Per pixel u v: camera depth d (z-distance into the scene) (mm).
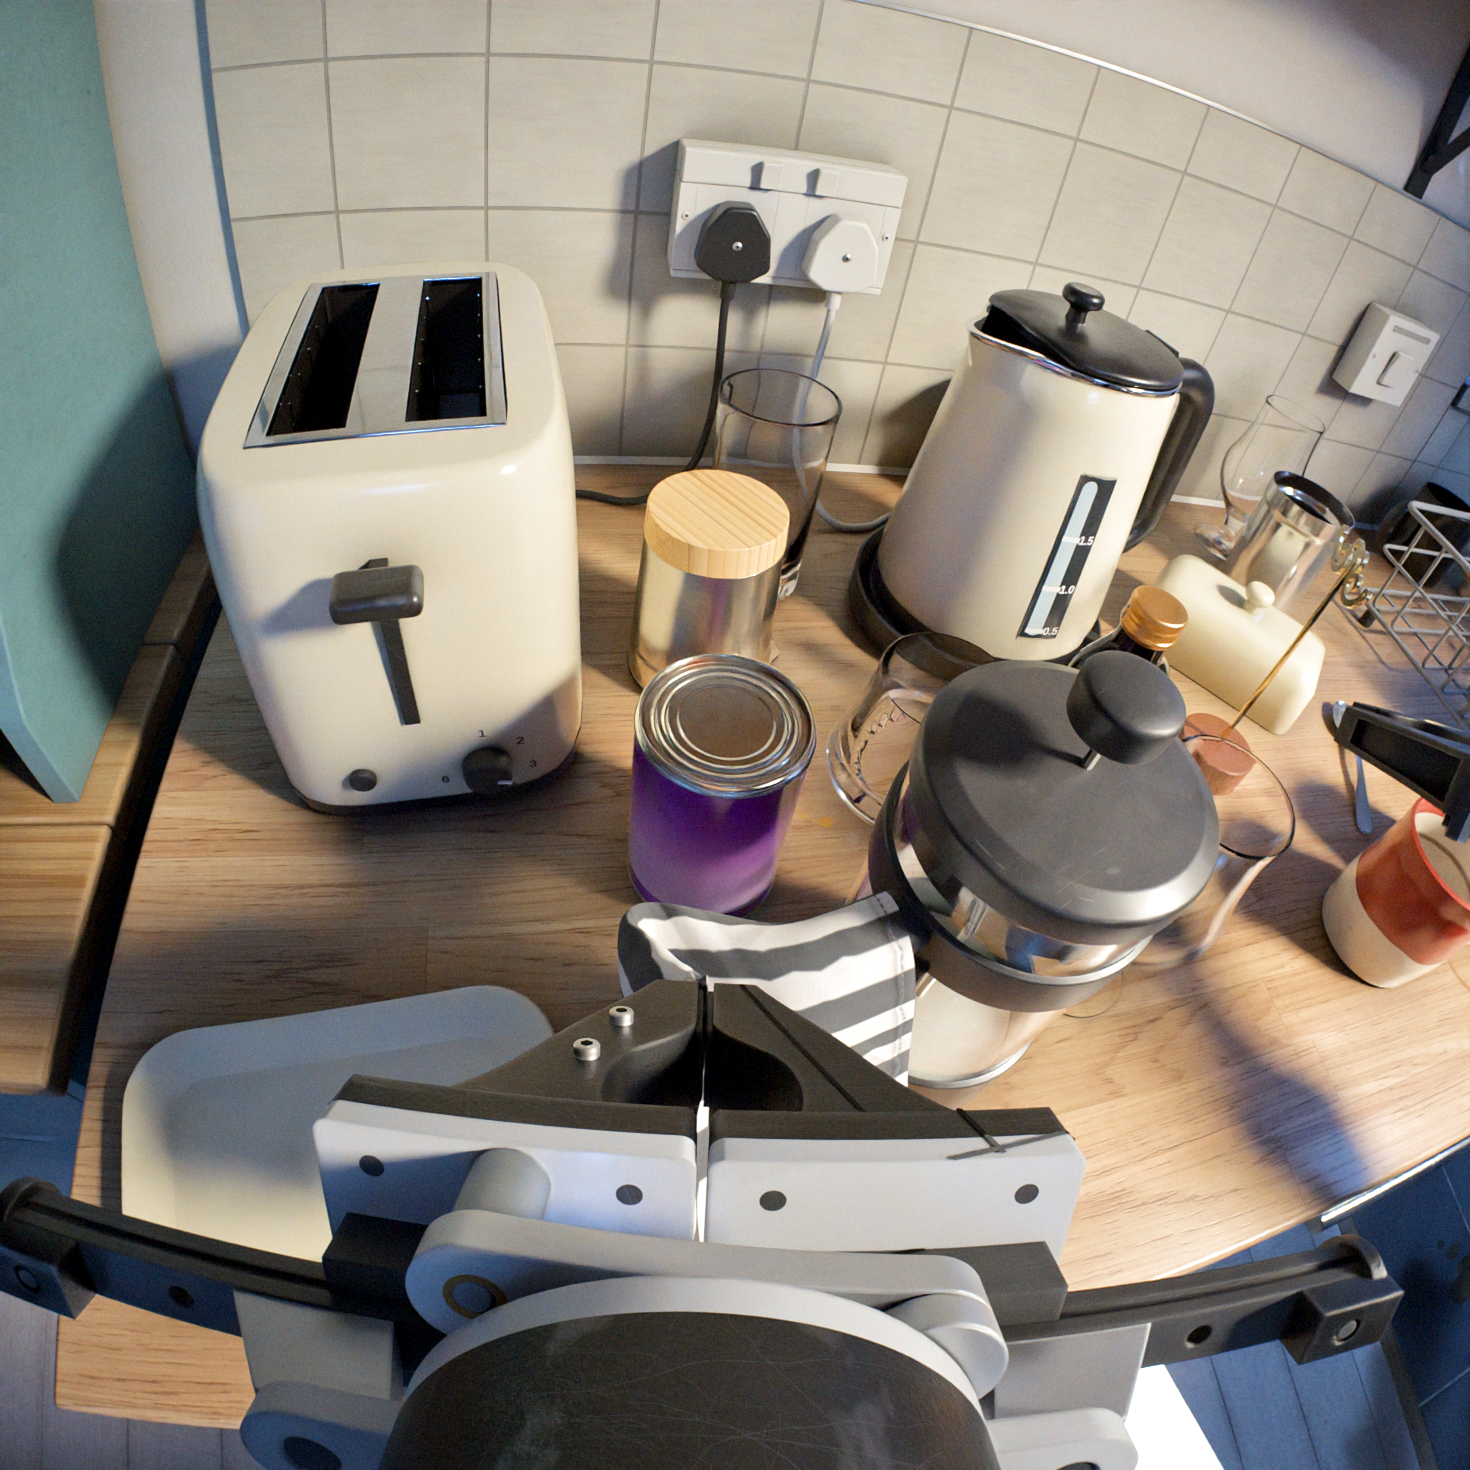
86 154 330
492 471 285
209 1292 70
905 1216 83
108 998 303
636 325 552
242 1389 219
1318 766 535
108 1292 69
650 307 543
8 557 323
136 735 432
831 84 441
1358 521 829
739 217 453
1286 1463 865
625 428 615
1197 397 466
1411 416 715
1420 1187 1188
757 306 557
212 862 359
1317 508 616
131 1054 290
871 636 534
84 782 399
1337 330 627
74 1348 208
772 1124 88
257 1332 65
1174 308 599
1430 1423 888
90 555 405
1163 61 446
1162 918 204
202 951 329
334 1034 310
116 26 313
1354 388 646
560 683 377
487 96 410
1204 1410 928
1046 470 416
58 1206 72
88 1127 265
